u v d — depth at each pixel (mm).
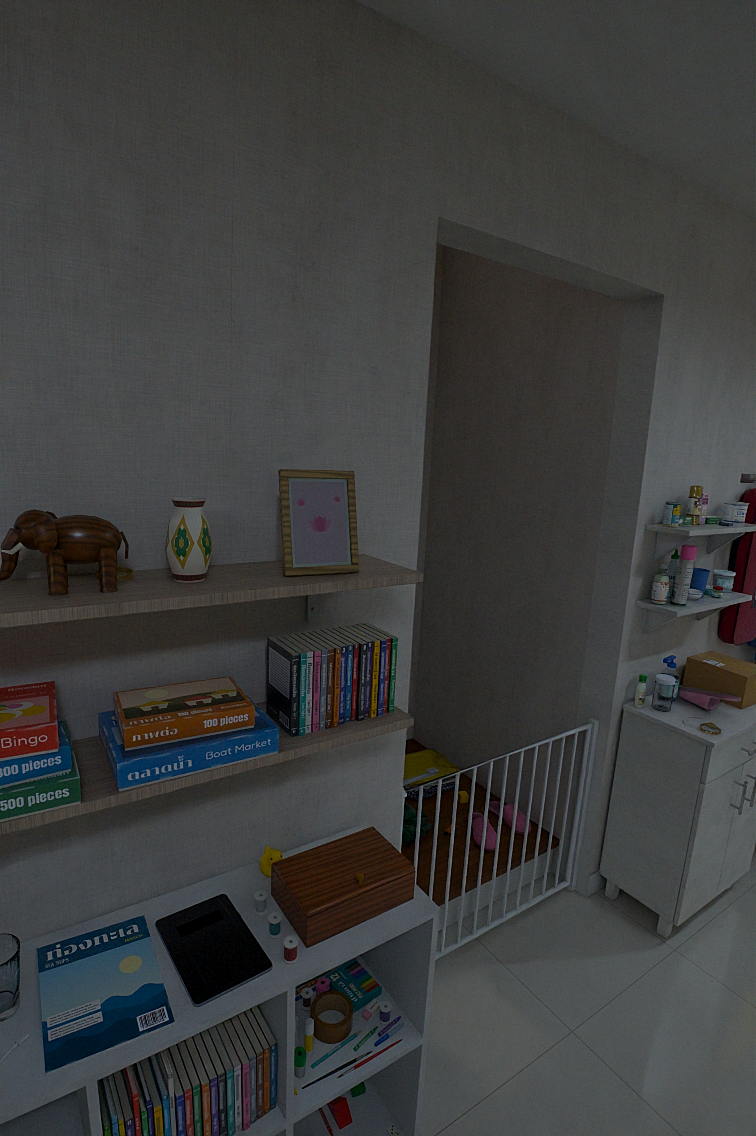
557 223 1651
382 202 1340
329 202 1270
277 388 1285
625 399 2135
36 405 1039
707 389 2238
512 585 2660
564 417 2364
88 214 1027
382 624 1566
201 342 1178
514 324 2544
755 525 2336
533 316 2455
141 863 1310
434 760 2973
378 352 1408
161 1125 1069
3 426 1017
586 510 2308
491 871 2310
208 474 1236
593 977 2036
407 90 1321
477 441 2782
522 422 2547
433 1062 1719
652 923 2292
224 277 1179
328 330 1326
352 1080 1295
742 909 2374
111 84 1006
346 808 1615
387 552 1532
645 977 2040
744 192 1990
